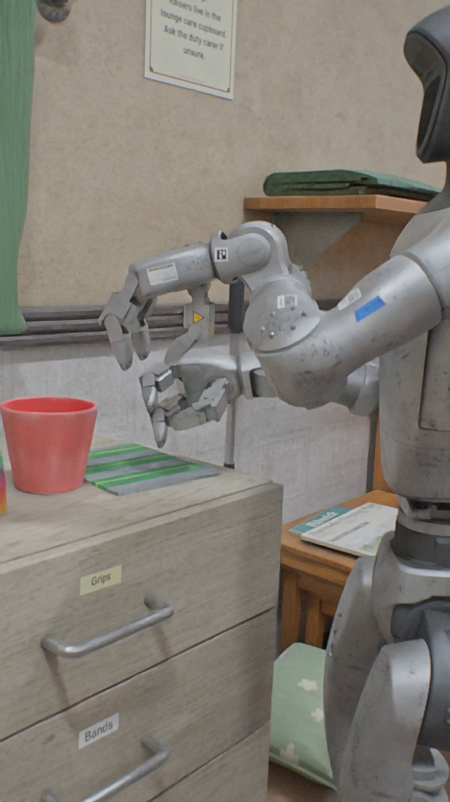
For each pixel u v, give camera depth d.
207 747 0.937
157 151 1.327
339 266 1.781
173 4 1.302
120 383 1.342
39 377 1.216
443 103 0.743
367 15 1.718
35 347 1.203
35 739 0.736
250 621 0.965
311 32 1.583
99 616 0.774
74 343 1.235
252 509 0.934
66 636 0.746
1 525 0.790
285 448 1.729
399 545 0.854
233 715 0.967
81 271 1.246
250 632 0.968
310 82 1.605
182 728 0.897
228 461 1.400
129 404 1.365
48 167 1.173
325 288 1.752
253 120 1.494
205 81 1.382
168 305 1.373
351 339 0.629
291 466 1.757
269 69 1.506
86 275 1.255
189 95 1.362
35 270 1.182
